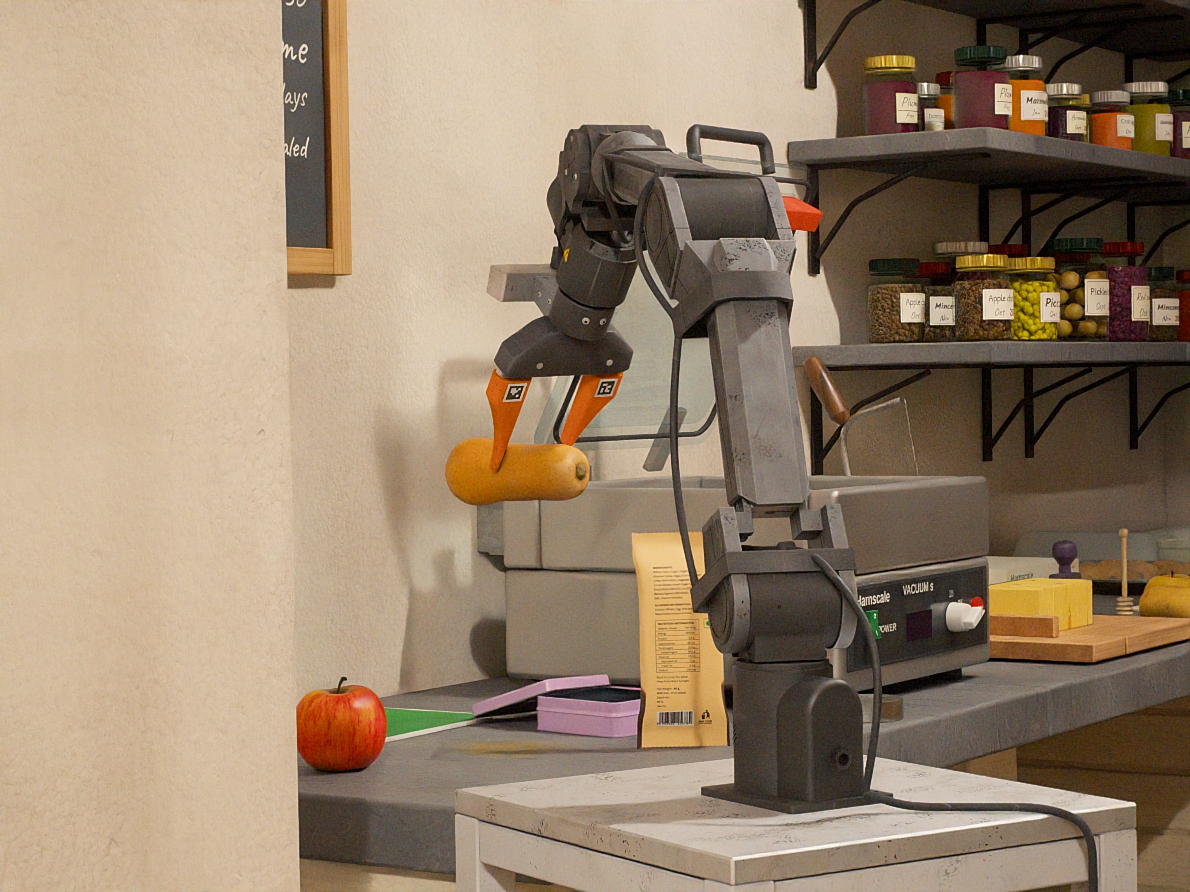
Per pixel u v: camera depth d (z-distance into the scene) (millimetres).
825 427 3310
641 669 2155
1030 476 3820
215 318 1309
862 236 3393
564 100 2830
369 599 2550
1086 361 3321
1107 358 3371
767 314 1718
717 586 1661
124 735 1255
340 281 2515
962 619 2531
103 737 1243
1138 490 4158
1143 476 4176
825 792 1628
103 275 1244
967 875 1558
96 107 1240
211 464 1306
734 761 1677
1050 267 3273
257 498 1335
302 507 2467
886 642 2438
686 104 3036
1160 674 2777
